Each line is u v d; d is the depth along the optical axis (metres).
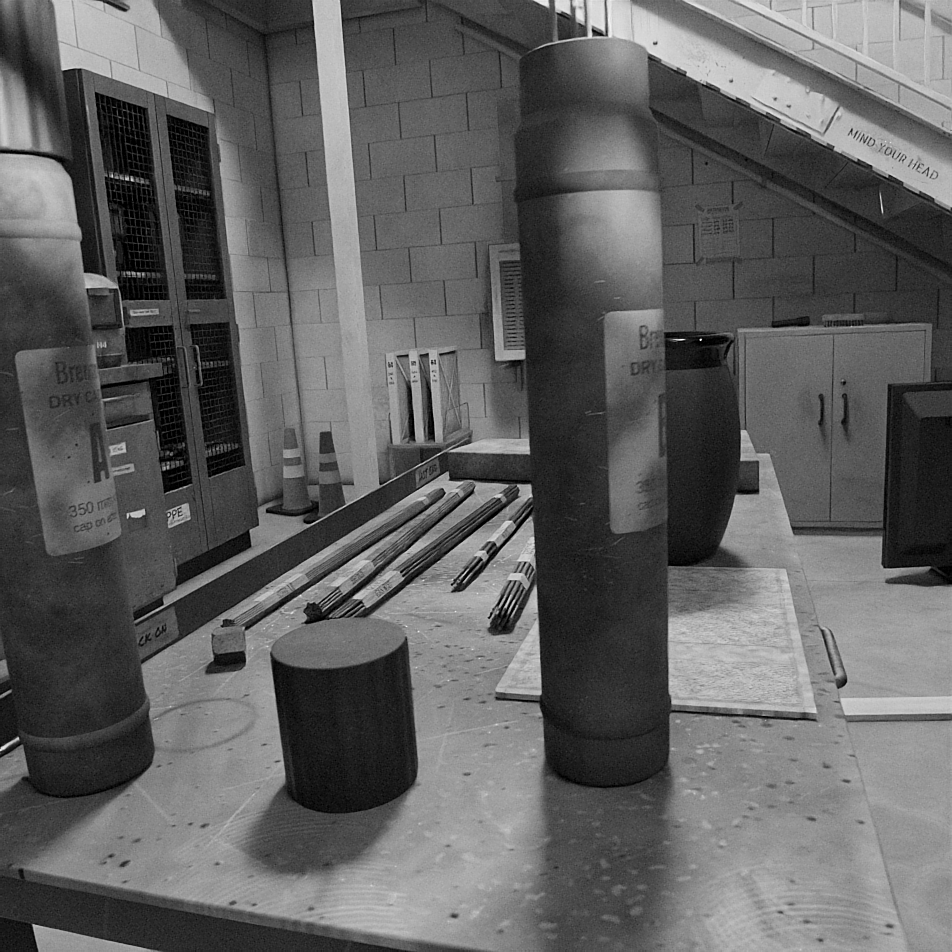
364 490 3.963
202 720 0.481
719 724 0.441
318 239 5.039
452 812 0.377
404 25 4.638
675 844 0.344
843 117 3.158
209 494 3.557
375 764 0.381
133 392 2.828
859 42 4.052
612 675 0.375
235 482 3.749
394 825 0.370
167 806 0.394
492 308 4.565
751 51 3.196
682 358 0.659
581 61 0.328
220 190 3.628
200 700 0.507
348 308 3.795
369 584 0.713
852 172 3.625
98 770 0.404
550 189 0.338
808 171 4.171
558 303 0.348
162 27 3.963
